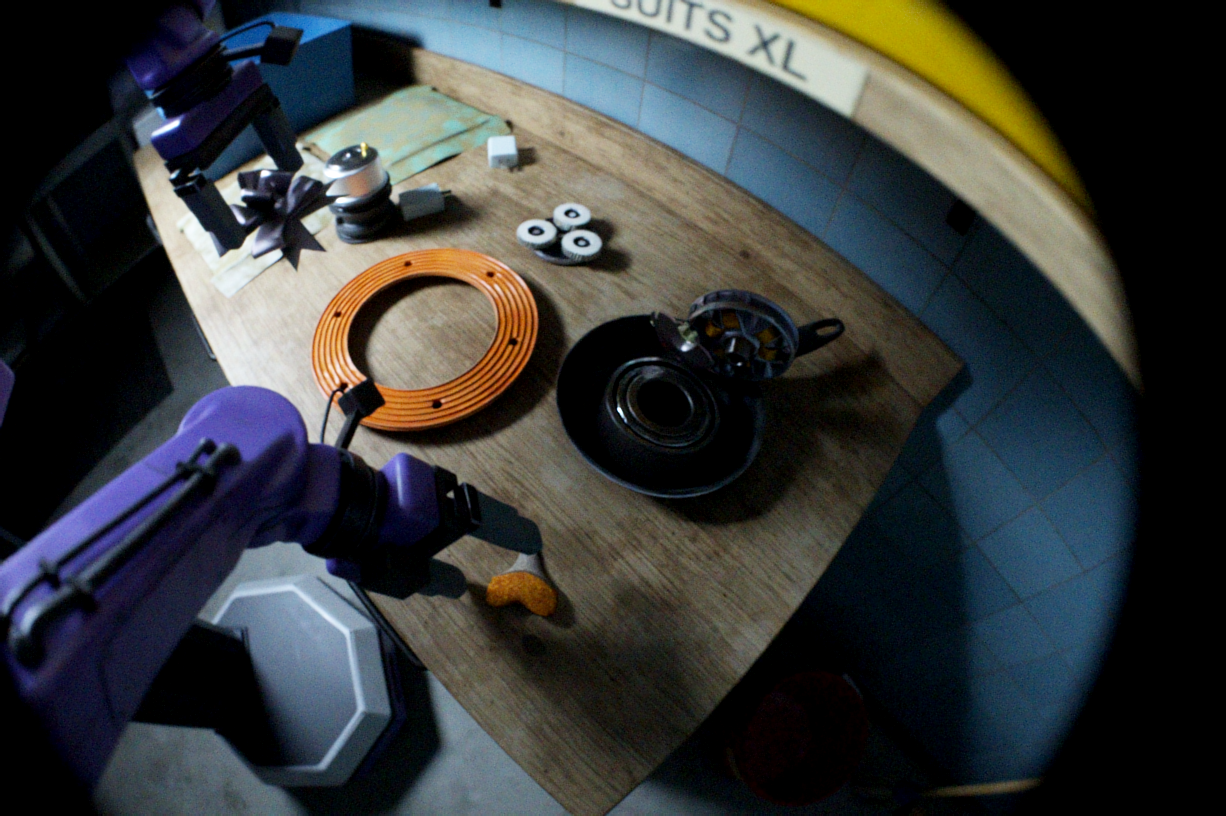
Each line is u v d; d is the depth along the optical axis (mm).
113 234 1732
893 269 499
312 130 820
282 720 912
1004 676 649
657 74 557
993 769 773
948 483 601
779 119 484
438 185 709
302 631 1007
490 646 428
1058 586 480
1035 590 525
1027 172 85
